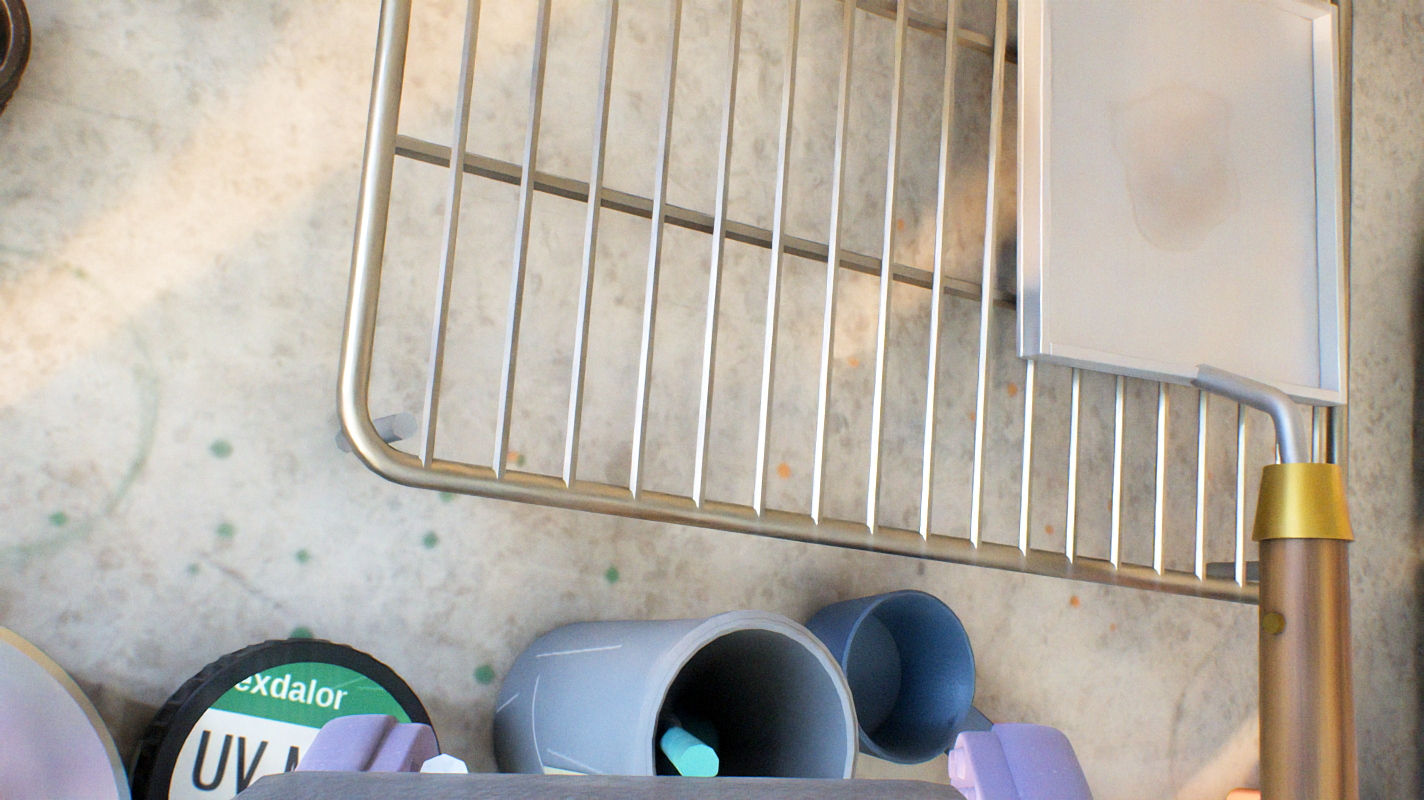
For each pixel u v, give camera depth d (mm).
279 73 312
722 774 320
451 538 321
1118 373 373
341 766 146
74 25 292
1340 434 418
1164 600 427
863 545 332
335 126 317
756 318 366
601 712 284
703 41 366
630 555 342
